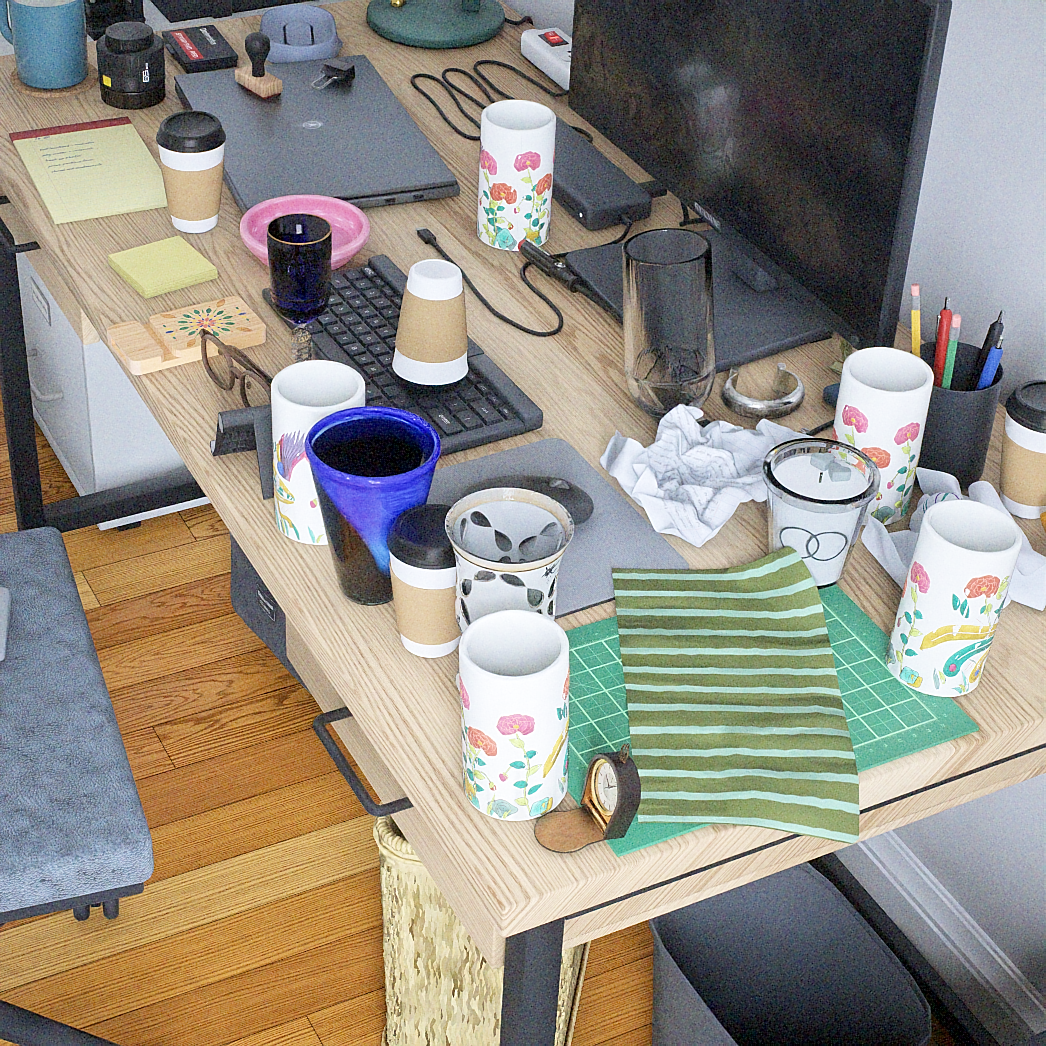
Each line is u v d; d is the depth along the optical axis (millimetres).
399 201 2116
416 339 1777
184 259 1992
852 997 2010
